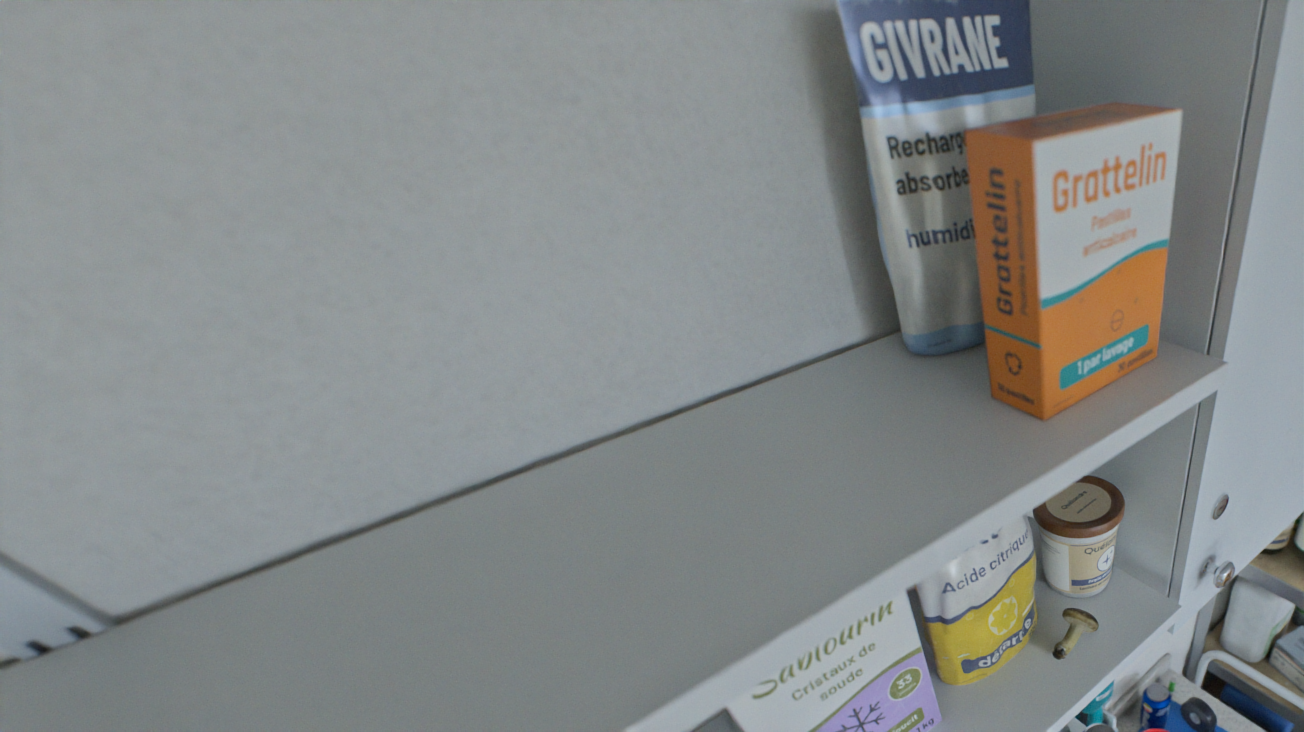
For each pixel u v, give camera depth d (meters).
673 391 0.418
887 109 0.365
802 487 0.352
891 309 0.507
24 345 0.241
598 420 0.394
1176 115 0.356
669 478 0.360
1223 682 1.931
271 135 0.258
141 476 0.276
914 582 0.320
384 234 0.293
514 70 0.298
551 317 0.352
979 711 0.563
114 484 0.272
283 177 0.265
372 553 0.315
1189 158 0.426
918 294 0.432
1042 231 0.322
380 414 0.321
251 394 0.287
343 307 0.295
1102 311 0.391
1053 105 0.475
